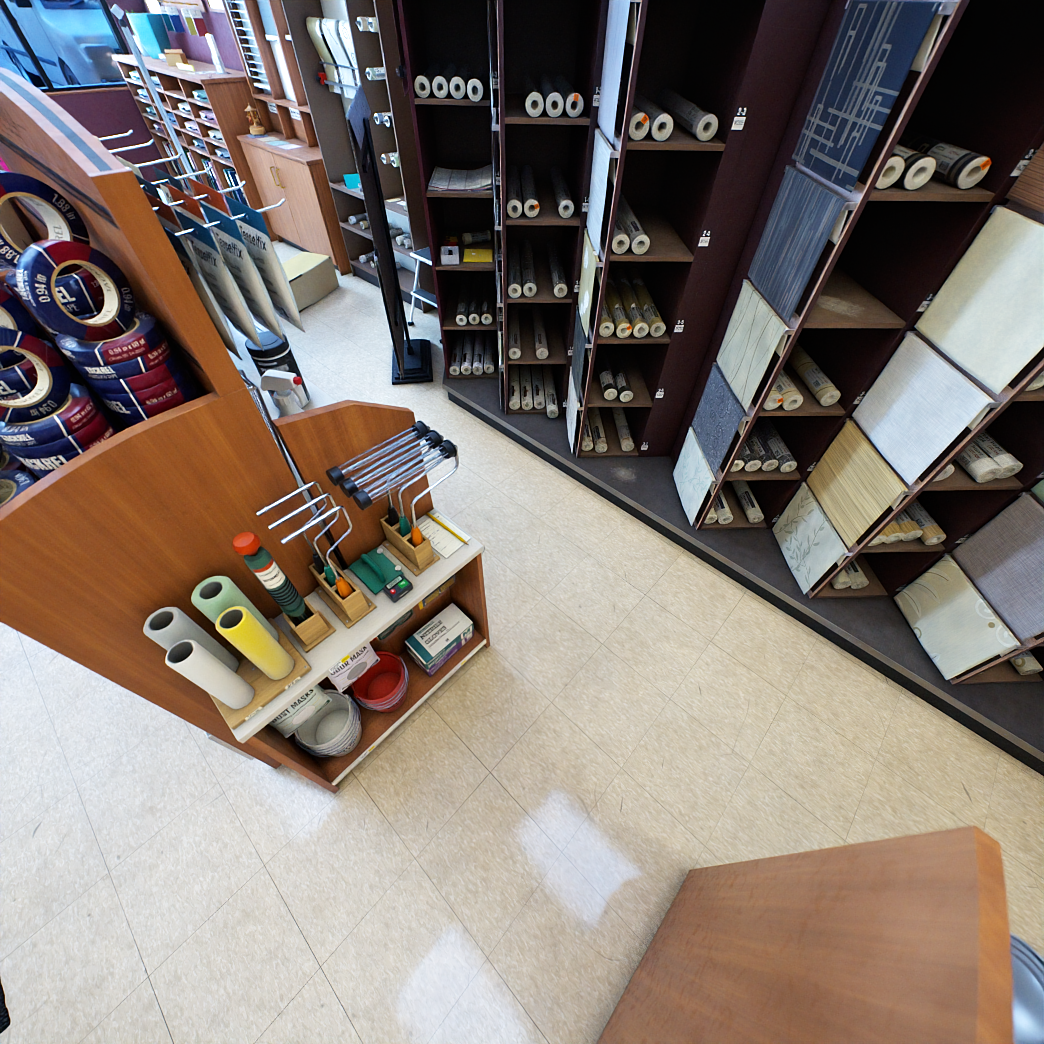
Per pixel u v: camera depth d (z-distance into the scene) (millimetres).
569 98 1532
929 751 1526
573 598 1881
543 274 2194
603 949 1195
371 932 1207
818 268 1189
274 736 1127
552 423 2447
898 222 1303
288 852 1314
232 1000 1123
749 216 1484
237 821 1360
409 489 1193
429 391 2822
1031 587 1292
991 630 1401
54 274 593
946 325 1176
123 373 669
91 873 1276
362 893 1258
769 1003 611
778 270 1311
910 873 535
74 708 1560
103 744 1489
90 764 1451
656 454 2278
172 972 1152
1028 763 1497
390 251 2497
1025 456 1294
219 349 692
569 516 2174
